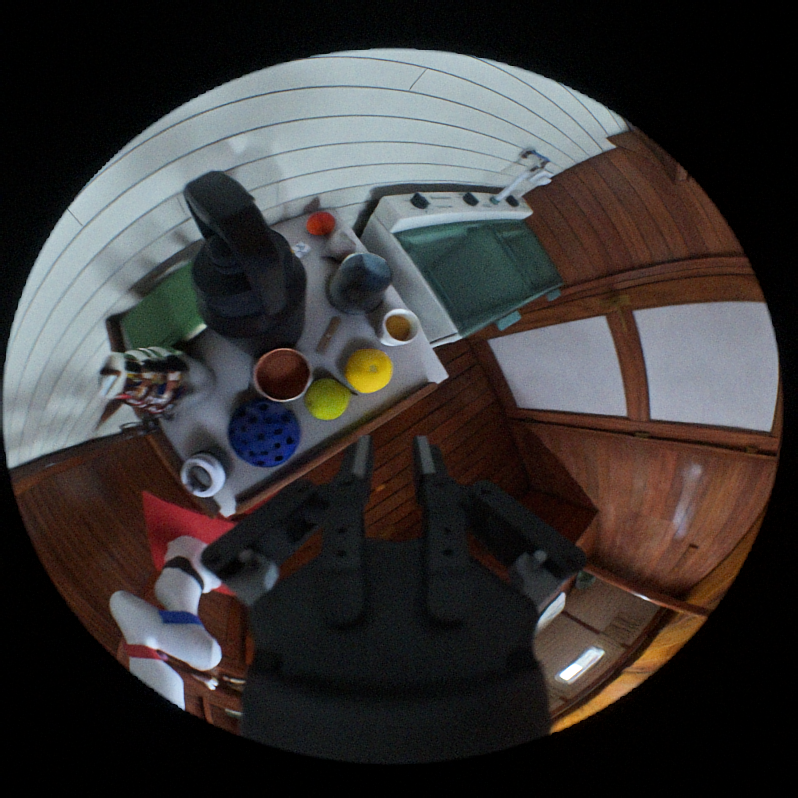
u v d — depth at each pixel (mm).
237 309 169
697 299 240
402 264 475
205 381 283
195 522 439
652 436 675
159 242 176
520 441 1679
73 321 111
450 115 135
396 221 384
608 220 373
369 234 478
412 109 117
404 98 86
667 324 422
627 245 383
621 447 875
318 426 404
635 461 810
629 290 496
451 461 1547
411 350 454
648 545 775
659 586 585
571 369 978
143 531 462
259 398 325
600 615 896
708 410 345
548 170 349
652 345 528
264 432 307
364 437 132
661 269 317
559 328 907
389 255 485
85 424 320
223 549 56
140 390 144
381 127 160
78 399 237
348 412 421
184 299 244
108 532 288
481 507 86
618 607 827
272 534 70
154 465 775
